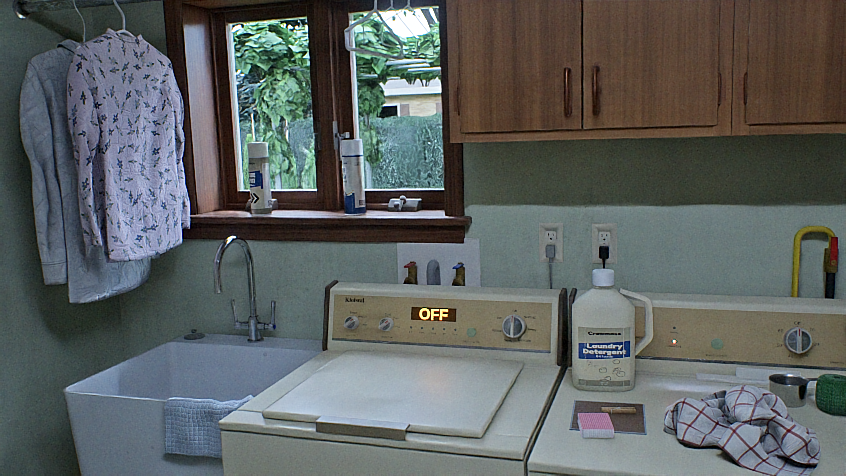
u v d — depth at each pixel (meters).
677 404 1.532
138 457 2.039
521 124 1.865
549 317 2.019
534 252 2.231
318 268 2.454
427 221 2.264
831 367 1.808
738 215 2.046
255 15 2.572
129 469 2.058
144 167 2.267
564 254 2.205
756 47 1.682
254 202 2.462
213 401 1.926
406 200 2.445
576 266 2.200
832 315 1.817
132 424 2.021
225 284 2.570
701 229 2.080
